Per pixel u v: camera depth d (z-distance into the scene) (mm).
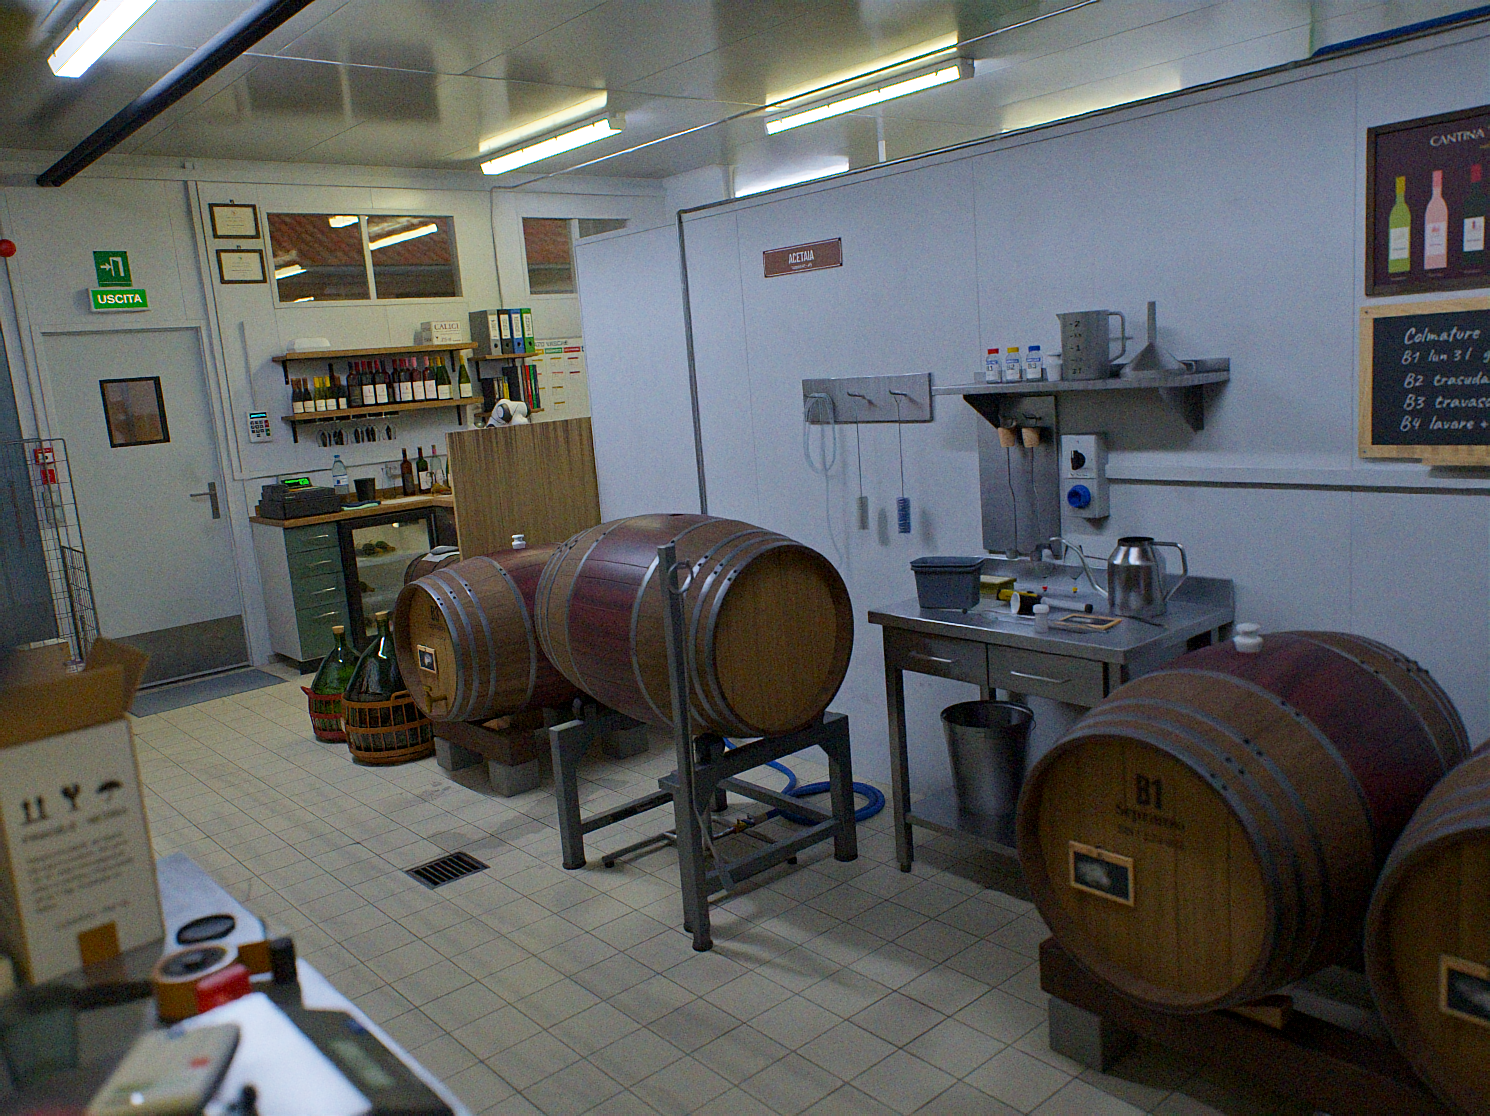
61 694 1550
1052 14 4802
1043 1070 2685
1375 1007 2832
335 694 5521
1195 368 3262
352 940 3585
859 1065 2757
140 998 1516
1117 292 3410
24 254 6363
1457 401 2784
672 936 3443
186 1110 1112
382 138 6660
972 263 3776
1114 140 3338
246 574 7224
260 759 5432
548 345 8455
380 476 7732
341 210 7430
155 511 6912
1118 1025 2687
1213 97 3105
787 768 4672
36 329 6418
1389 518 2955
